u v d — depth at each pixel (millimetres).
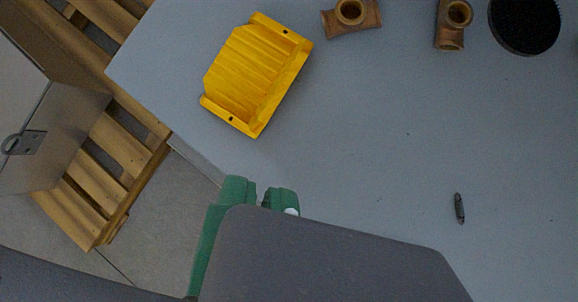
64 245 1413
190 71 424
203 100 387
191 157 489
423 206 397
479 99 391
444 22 364
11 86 928
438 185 396
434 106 396
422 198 398
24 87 923
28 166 1047
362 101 404
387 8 401
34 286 51
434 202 396
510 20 376
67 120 1087
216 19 421
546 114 383
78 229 1244
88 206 1239
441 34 373
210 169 487
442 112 395
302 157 411
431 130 397
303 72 411
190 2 424
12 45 929
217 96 412
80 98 1077
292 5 412
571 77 379
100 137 1233
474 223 392
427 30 397
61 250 1415
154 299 58
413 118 399
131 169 1221
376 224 403
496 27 379
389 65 401
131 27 1222
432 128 396
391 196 401
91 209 1238
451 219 394
